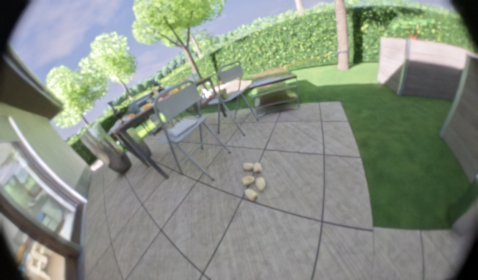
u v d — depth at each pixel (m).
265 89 2.123
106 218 1.002
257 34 3.231
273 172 0.875
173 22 3.479
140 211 0.964
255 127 1.473
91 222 1.003
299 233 0.517
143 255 0.610
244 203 0.757
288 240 0.510
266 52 3.516
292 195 0.690
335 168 0.710
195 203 0.876
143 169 1.629
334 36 2.353
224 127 1.776
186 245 0.629
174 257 0.578
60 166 1.326
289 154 0.957
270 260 0.464
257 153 1.097
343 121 1.022
